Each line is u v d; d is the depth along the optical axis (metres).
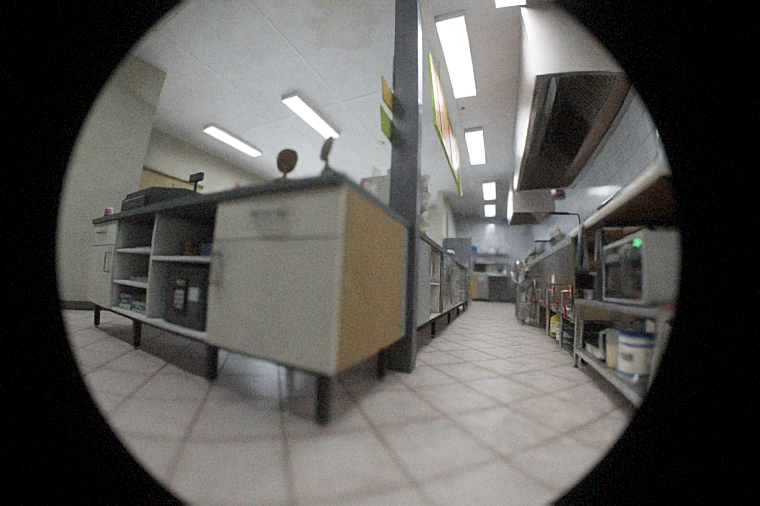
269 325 0.960
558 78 2.642
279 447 0.754
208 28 2.535
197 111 4.128
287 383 1.273
